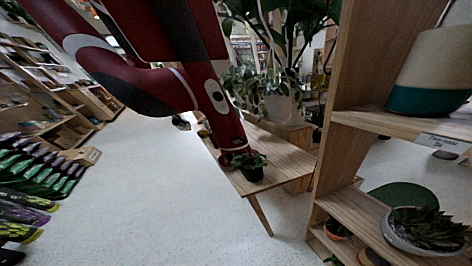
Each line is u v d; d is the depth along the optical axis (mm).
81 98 3602
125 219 1345
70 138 2735
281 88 439
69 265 1042
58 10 319
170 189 1653
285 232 1153
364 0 161
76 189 1748
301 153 732
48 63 3871
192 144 2622
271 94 443
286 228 1181
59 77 3849
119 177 1904
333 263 870
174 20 323
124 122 4096
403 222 342
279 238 1116
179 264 1006
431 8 201
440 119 195
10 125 2203
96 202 1549
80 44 338
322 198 531
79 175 1938
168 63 2513
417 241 315
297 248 1049
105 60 356
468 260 348
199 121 1197
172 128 3424
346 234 564
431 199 1329
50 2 313
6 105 2172
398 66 250
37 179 1481
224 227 1220
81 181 1879
